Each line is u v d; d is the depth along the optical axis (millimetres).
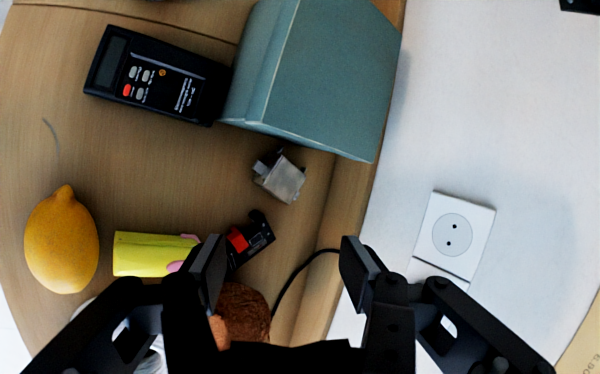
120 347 58
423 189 282
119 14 153
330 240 375
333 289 362
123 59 155
